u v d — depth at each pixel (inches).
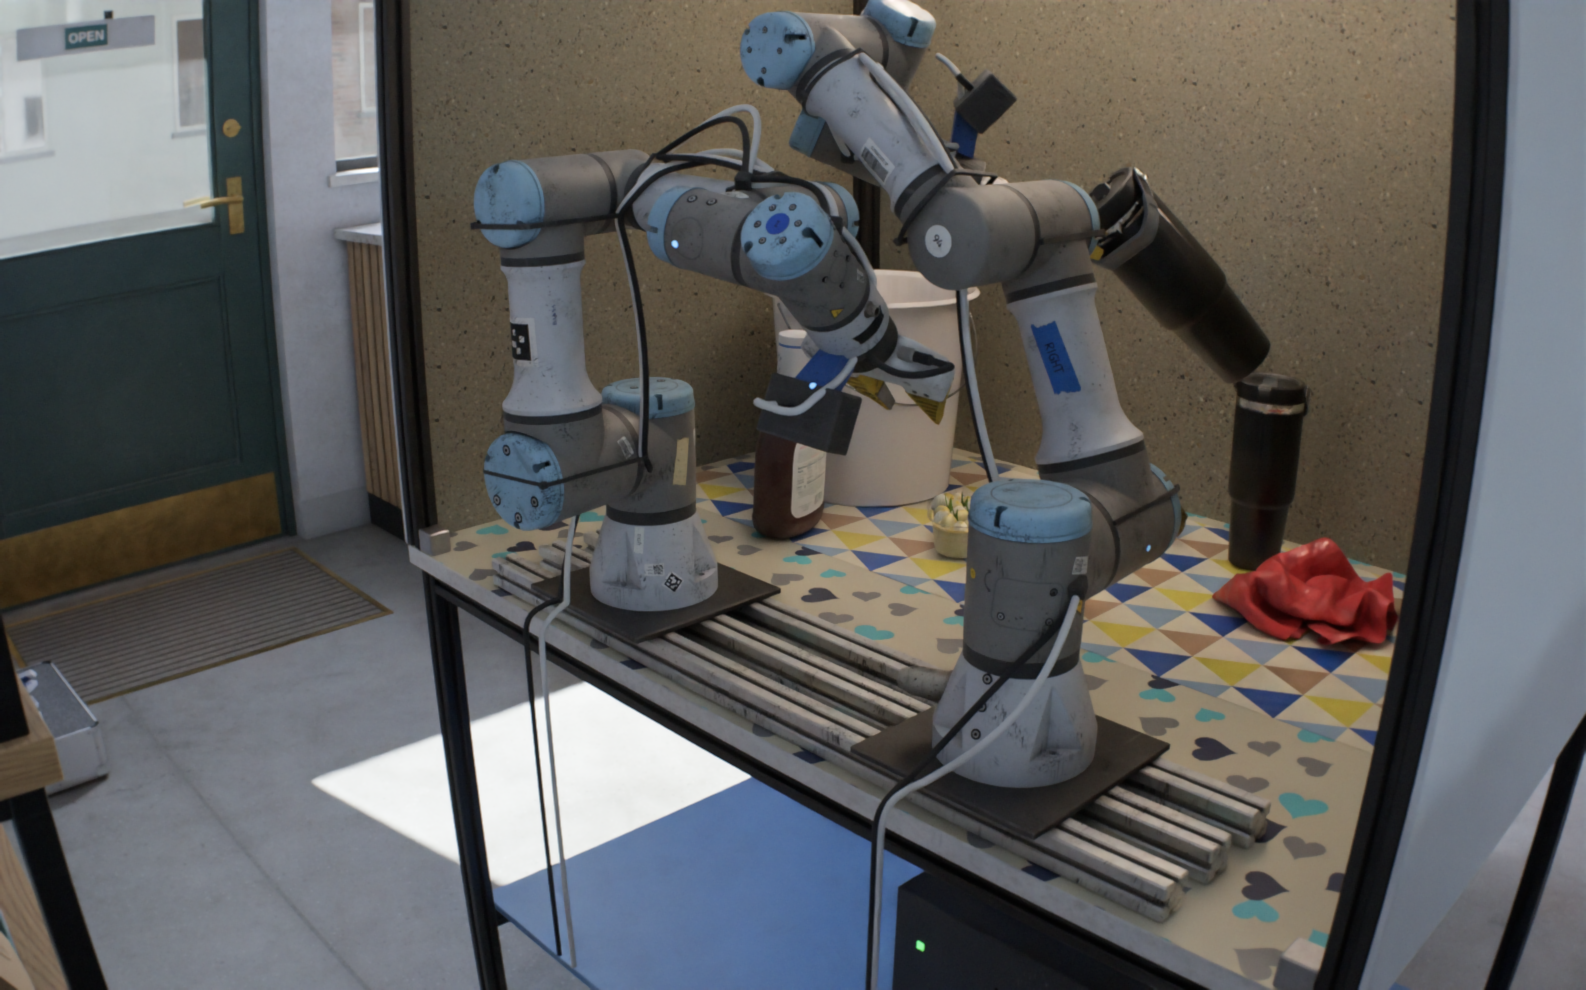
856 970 62.07
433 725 104.68
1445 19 47.98
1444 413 23.84
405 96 53.63
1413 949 30.16
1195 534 61.24
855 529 62.26
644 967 62.29
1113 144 62.59
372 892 82.00
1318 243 55.58
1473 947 72.54
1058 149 65.14
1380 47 50.67
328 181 137.31
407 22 52.68
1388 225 52.71
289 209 135.26
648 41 62.88
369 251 135.92
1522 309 23.36
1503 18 20.77
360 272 138.24
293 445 142.95
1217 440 62.19
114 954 72.94
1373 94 51.58
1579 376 28.69
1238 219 58.43
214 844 86.16
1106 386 39.48
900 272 70.41
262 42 128.98
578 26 59.92
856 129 38.06
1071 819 35.84
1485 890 78.24
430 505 59.69
